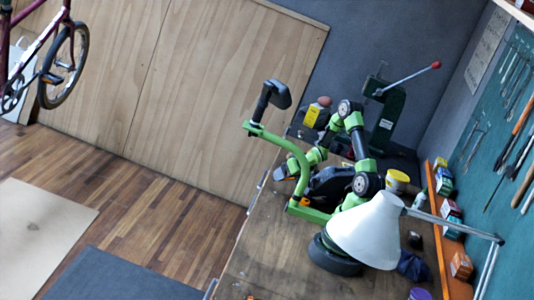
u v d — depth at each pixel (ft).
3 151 11.354
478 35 11.256
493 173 7.142
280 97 6.077
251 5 11.836
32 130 12.470
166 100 12.553
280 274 6.079
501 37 9.499
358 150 6.509
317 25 11.890
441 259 6.566
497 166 6.890
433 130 11.824
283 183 7.893
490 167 7.336
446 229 7.136
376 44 12.016
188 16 11.955
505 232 6.063
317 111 10.958
